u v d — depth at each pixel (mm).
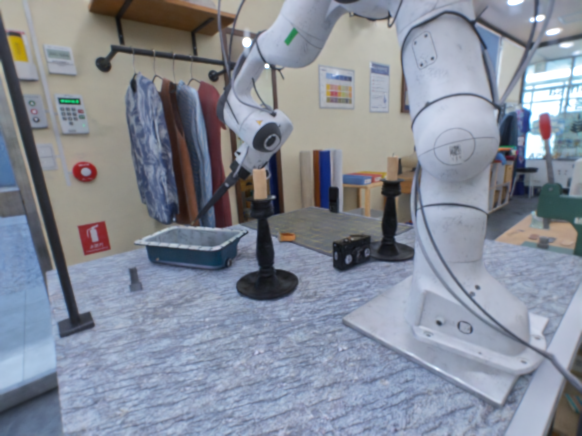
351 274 819
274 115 763
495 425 383
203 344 565
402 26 471
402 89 3142
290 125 832
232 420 408
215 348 552
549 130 957
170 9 1406
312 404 426
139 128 1379
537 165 5411
